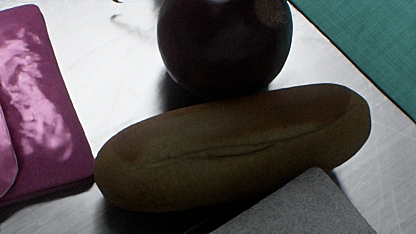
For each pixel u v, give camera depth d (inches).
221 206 21.18
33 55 22.18
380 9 23.99
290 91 20.79
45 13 23.39
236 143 19.34
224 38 20.02
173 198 19.63
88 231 21.11
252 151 19.48
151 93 22.65
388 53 23.46
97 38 23.19
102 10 23.53
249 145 19.38
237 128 19.31
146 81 22.78
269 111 19.53
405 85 23.12
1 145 21.02
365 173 22.14
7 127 21.34
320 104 19.53
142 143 19.29
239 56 20.21
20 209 21.22
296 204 18.73
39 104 21.62
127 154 19.25
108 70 22.84
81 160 21.29
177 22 20.40
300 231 18.39
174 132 19.33
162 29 20.87
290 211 18.63
